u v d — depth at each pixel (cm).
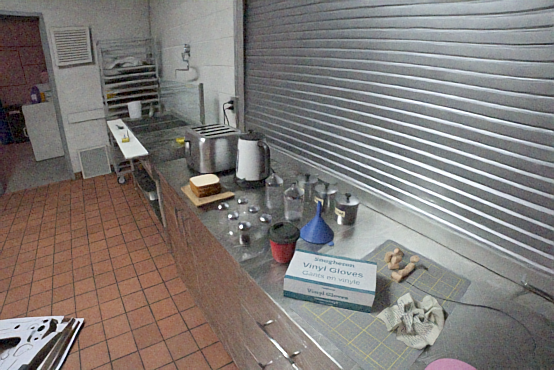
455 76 77.6
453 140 82.5
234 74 188.9
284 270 82.3
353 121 115.5
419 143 93.0
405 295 65.6
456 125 80.8
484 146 74.9
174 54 288.5
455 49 75.2
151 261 217.8
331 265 73.9
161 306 176.4
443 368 46.7
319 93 127.5
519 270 70.3
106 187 340.3
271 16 143.0
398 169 101.6
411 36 86.4
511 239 72.3
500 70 66.7
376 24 95.9
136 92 361.0
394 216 105.8
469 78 74.2
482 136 74.5
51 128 428.6
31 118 404.8
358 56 105.7
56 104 317.7
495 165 73.1
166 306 176.7
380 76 100.1
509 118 67.8
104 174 378.8
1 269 194.6
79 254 219.0
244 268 83.1
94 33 316.4
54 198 310.2
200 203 116.2
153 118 302.7
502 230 73.8
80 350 139.7
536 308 63.3
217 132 147.0
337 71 116.3
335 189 111.3
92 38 317.2
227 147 144.5
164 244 239.0
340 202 101.8
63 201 303.9
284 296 73.0
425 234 95.7
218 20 195.2
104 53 332.4
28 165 416.5
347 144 119.7
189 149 150.0
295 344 72.0
